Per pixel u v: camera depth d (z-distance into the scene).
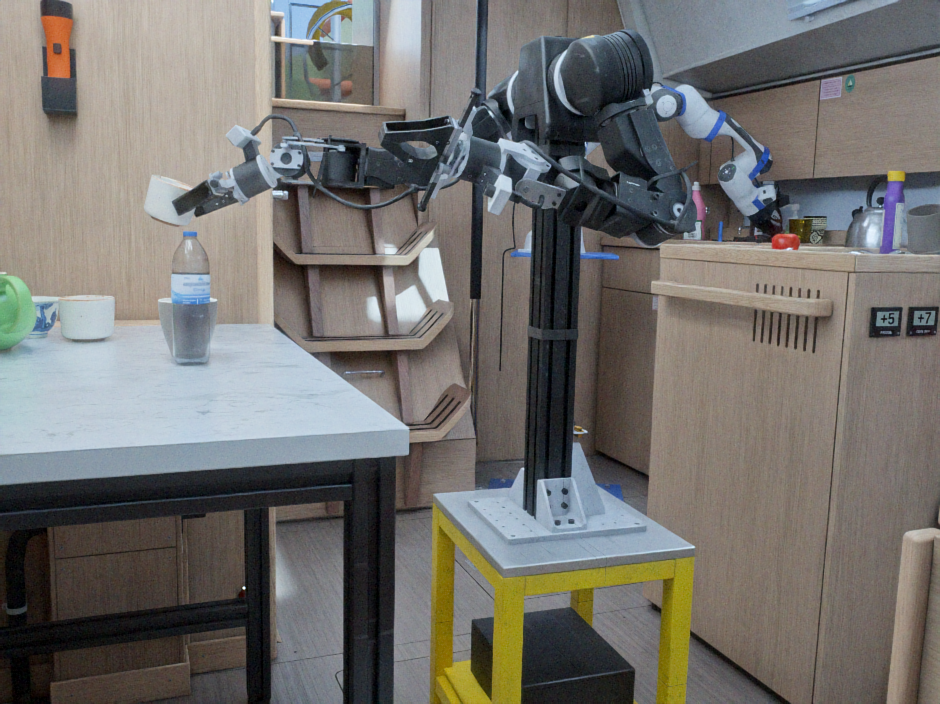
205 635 1.879
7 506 0.749
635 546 1.363
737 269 1.874
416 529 2.801
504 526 1.410
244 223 1.789
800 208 3.444
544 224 1.382
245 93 1.754
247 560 1.691
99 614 1.710
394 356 3.004
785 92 3.248
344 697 0.916
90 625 1.603
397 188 3.387
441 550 1.590
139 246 1.722
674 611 1.372
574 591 1.712
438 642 1.615
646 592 2.248
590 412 3.734
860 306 1.584
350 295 3.110
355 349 2.891
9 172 1.623
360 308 3.100
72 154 1.657
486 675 1.530
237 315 1.809
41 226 1.655
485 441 3.575
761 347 1.811
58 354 1.255
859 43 2.791
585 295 3.646
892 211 2.222
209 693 1.800
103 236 1.696
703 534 2.015
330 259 3.006
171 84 1.702
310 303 2.990
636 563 1.341
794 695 1.749
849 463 1.628
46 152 1.640
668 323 2.120
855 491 1.643
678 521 2.106
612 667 1.438
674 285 1.984
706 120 2.918
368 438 0.838
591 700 1.416
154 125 1.701
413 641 2.048
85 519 0.765
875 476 1.656
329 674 1.889
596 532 1.402
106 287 1.711
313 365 1.213
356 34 4.176
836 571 1.654
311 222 3.194
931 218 1.887
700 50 3.263
